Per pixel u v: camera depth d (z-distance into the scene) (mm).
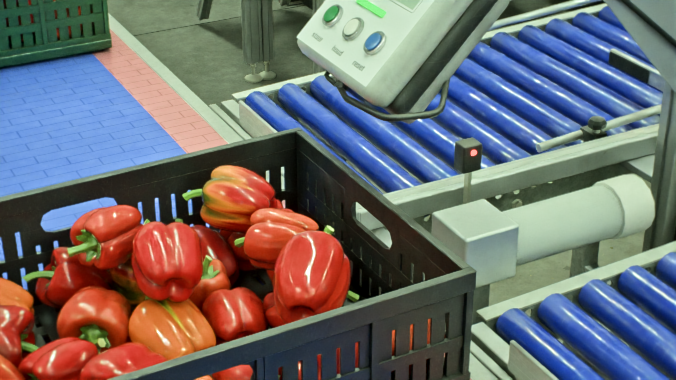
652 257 1586
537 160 1747
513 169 1724
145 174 1472
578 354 1604
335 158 1485
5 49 2154
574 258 2649
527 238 1530
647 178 1783
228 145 1518
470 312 1280
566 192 1868
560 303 1488
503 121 1948
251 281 1521
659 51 1597
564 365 1384
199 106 2035
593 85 2042
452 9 1321
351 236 1481
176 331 1303
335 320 1189
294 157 1570
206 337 1310
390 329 1240
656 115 1935
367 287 1475
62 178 1797
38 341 1408
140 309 1323
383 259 1419
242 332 1337
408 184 1765
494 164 1810
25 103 2036
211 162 1511
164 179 1488
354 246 1480
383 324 1233
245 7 4230
